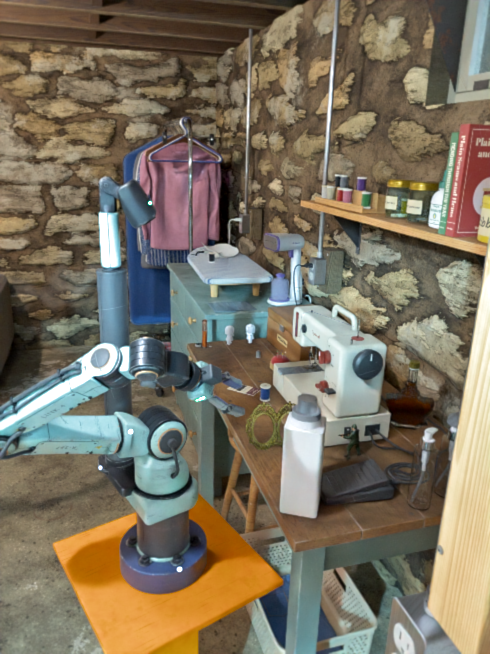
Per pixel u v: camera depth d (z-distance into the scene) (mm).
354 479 1128
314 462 1021
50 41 3376
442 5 1446
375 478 1118
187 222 3284
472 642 426
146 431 919
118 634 895
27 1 2437
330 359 1294
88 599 962
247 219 2975
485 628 415
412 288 1635
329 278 2067
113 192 881
